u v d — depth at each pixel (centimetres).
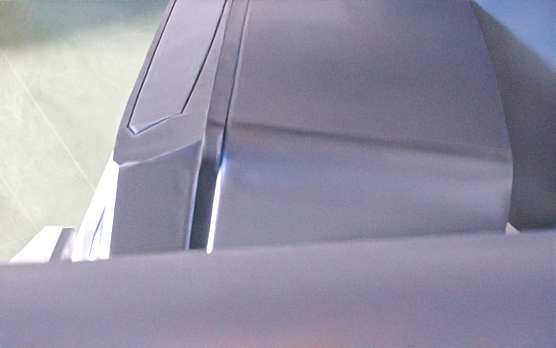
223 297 7.3
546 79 29.8
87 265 7.9
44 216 31.0
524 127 30.1
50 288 7.5
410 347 6.8
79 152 30.6
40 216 31.0
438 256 7.6
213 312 7.1
